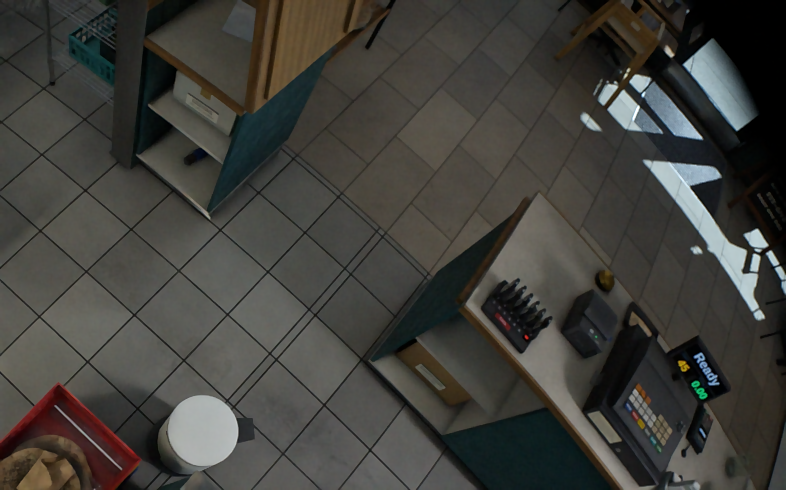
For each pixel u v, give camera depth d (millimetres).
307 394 2659
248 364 2677
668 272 2879
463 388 2351
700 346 1392
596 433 1715
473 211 2873
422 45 3092
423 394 2551
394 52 3066
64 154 2853
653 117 3142
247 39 1952
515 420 1982
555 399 1733
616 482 1685
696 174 3070
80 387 2639
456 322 2216
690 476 1695
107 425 2611
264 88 1799
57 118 2893
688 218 2978
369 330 2724
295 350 2695
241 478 2582
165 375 2658
